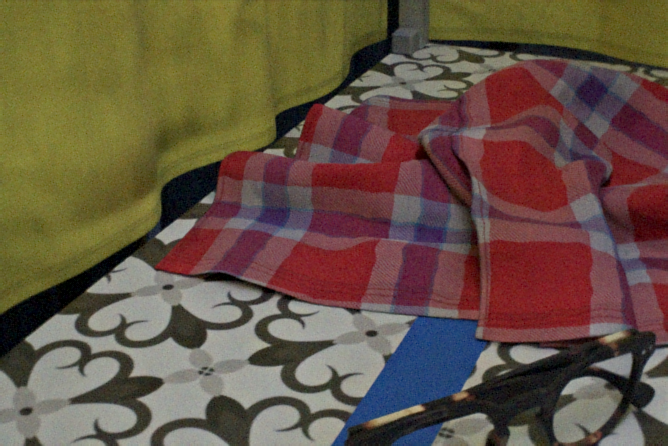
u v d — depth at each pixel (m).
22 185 0.465
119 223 0.524
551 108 0.565
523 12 0.832
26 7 0.438
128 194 0.525
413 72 0.779
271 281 0.485
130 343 0.449
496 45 3.196
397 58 0.811
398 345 0.443
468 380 0.419
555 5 0.821
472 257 0.503
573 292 0.450
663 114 0.618
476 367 0.427
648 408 0.398
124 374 0.428
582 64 0.620
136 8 0.517
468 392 0.351
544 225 0.473
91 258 0.512
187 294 0.487
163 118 0.589
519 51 3.135
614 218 0.509
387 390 0.414
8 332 0.876
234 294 0.486
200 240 0.532
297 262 0.503
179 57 0.586
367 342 0.446
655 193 0.496
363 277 0.488
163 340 0.451
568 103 0.610
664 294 0.465
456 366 0.428
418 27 0.823
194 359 0.437
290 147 0.649
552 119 0.557
